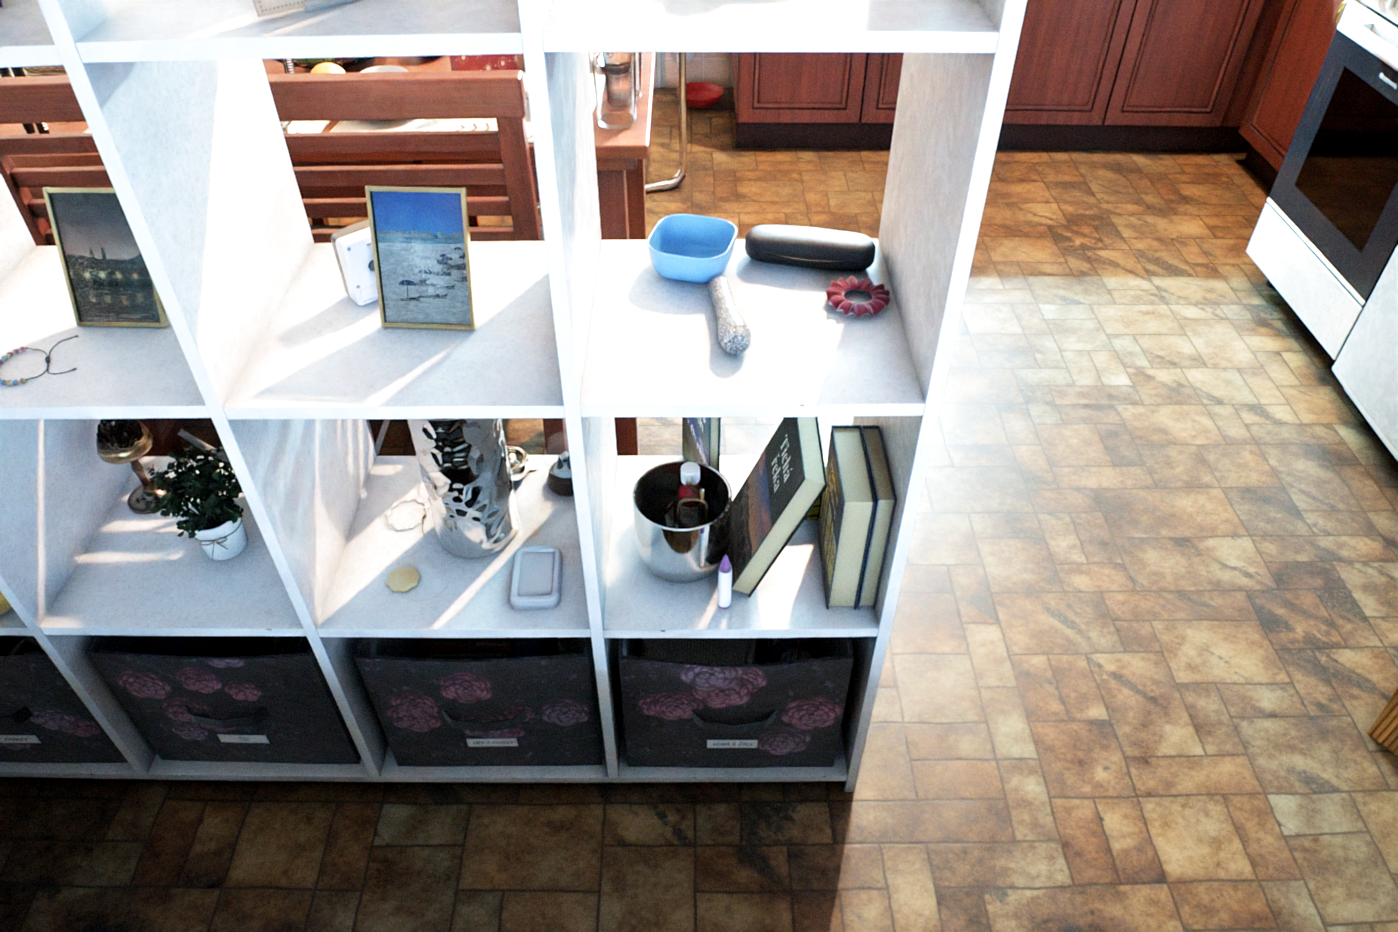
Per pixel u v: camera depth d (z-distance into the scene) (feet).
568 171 2.960
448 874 4.673
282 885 4.624
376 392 3.304
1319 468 6.807
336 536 4.306
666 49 2.457
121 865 4.683
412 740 4.759
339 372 3.387
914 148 3.379
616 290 3.761
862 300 3.710
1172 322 8.147
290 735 4.744
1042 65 9.871
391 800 4.959
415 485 4.705
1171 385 7.509
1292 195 7.802
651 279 3.819
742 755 4.839
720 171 10.183
